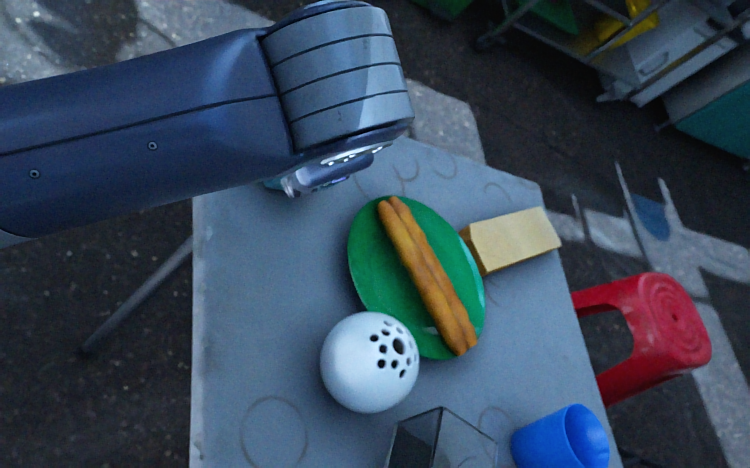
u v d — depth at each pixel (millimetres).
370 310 725
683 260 3089
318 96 300
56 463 1179
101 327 1193
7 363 1200
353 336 620
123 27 1679
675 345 1762
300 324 684
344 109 300
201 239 671
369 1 2425
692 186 3552
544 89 3006
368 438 675
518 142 2658
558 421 741
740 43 3152
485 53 2808
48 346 1248
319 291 719
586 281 2508
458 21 2780
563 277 1034
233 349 625
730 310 3141
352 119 300
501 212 1008
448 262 862
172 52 302
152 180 298
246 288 663
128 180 295
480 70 2720
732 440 2619
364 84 301
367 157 421
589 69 3409
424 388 752
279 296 683
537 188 1105
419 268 778
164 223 1499
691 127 3491
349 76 299
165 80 291
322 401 660
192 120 290
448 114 2430
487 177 1027
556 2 2905
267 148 304
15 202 287
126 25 1687
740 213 3780
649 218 3076
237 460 583
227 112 293
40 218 296
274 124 306
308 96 302
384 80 307
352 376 610
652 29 3197
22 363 1213
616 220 2875
